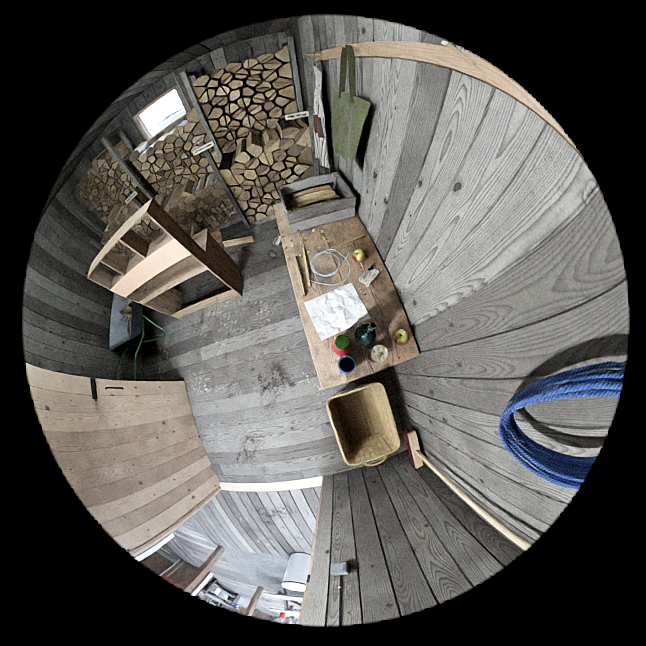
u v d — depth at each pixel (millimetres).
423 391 909
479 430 442
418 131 305
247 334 1674
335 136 676
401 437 1379
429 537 340
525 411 243
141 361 1648
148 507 362
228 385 1565
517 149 95
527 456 144
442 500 563
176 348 1677
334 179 988
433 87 132
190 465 1075
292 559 858
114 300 1268
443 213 415
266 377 1572
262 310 1722
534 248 182
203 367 1615
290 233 1045
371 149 581
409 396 1149
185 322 1744
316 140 956
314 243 1017
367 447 1226
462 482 510
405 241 690
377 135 484
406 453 1284
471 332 460
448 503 514
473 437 475
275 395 1531
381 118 393
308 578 227
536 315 214
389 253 878
